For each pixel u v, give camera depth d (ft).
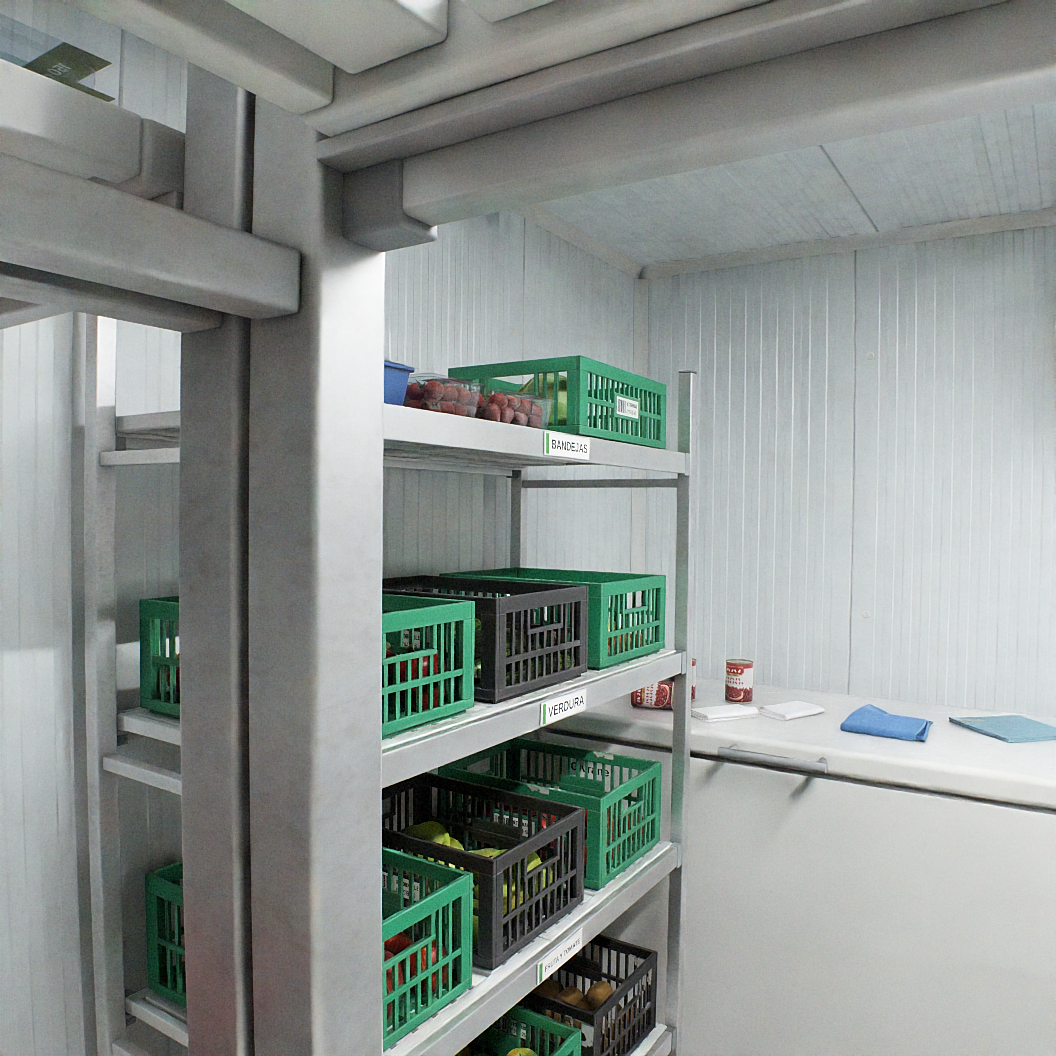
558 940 4.804
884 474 7.955
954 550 7.633
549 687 4.880
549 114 0.720
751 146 0.657
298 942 0.860
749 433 8.658
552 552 7.888
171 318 0.859
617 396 5.461
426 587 5.852
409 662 3.822
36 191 0.616
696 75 0.649
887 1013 5.796
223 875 0.923
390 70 0.723
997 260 7.392
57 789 4.025
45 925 3.968
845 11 0.556
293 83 0.721
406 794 5.778
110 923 4.008
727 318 8.755
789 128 0.624
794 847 6.151
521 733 4.385
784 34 0.587
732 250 8.546
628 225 7.835
